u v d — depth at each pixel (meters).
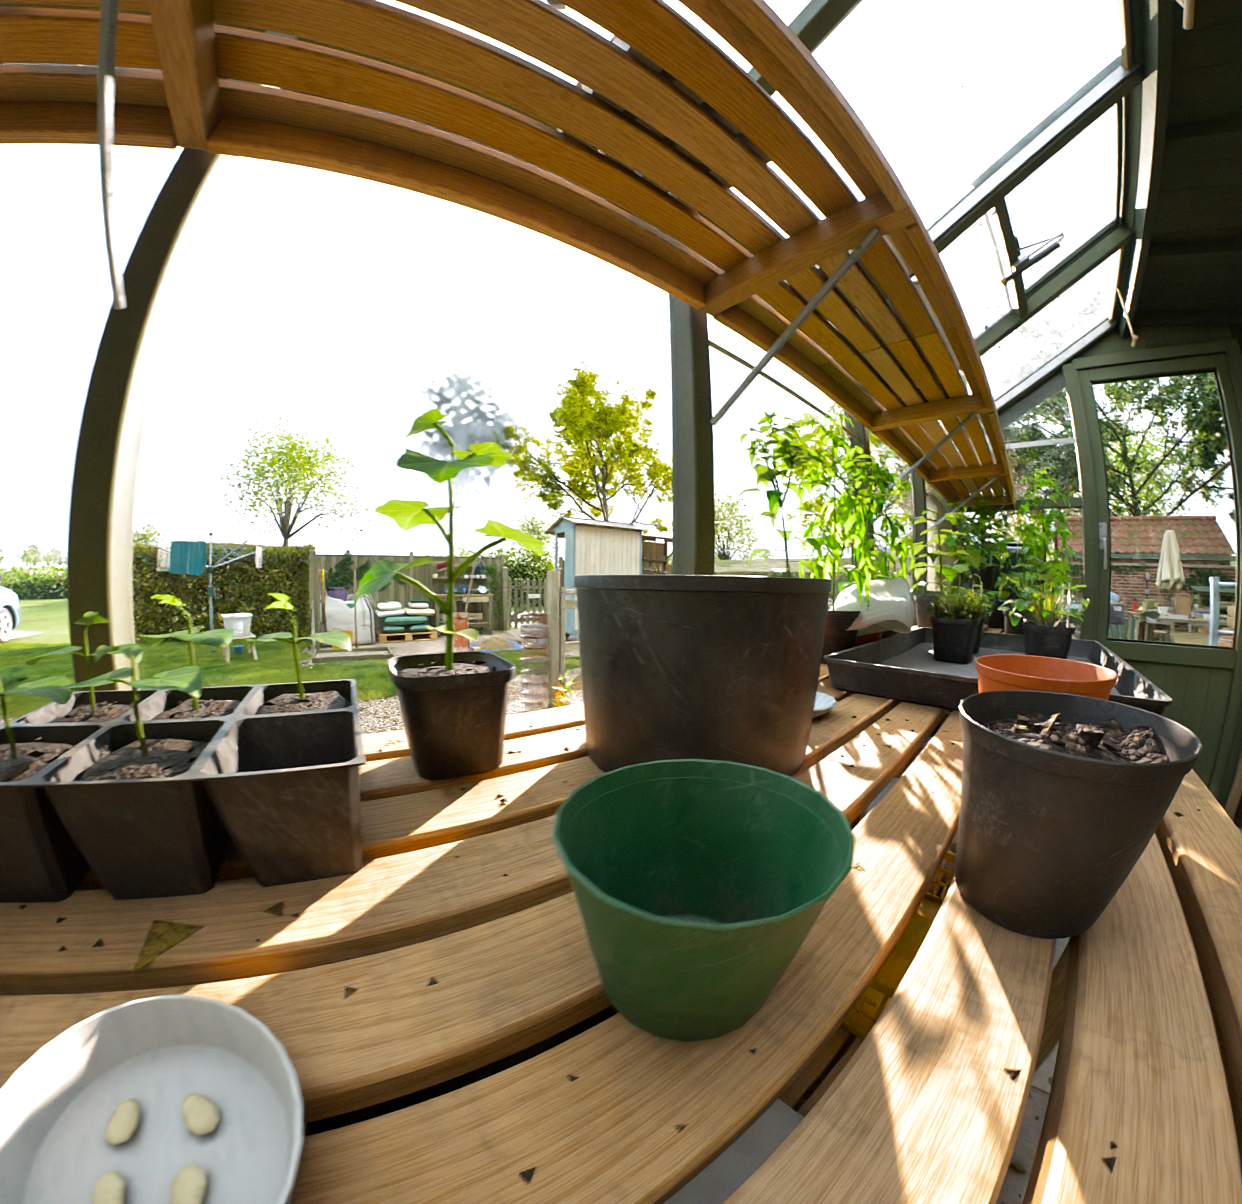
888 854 0.170
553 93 0.230
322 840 0.144
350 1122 0.283
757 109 0.237
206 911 0.101
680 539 0.620
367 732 2.443
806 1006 0.093
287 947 0.101
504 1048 0.087
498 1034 0.087
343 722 0.211
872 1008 0.479
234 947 0.090
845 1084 0.062
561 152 0.307
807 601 0.252
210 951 0.084
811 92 0.185
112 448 0.192
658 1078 0.073
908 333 0.609
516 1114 0.060
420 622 6.563
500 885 0.163
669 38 0.171
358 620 5.784
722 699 0.244
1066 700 0.144
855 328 0.613
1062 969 0.181
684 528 0.612
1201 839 0.086
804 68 0.163
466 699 0.267
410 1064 0.070
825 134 0.250
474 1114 0.058
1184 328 0.700
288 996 0.080
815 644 0.267
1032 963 0.079
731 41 0.167
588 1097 0.067
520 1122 0.058
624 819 0.145
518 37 0.166
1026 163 0.446
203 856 0.112
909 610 0.621
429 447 0.401
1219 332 0.567
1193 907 0.062
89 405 0.172
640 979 0.083
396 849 0.187
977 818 0.124
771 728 0.251
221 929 0.096
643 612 0.253
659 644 0.250
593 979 0.113
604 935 0.087
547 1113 0.061
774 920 0.069
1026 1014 0.062
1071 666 0.217
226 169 0.205
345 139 0.233
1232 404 0.599
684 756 0.251
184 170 0.164
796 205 0.362
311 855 0.141
